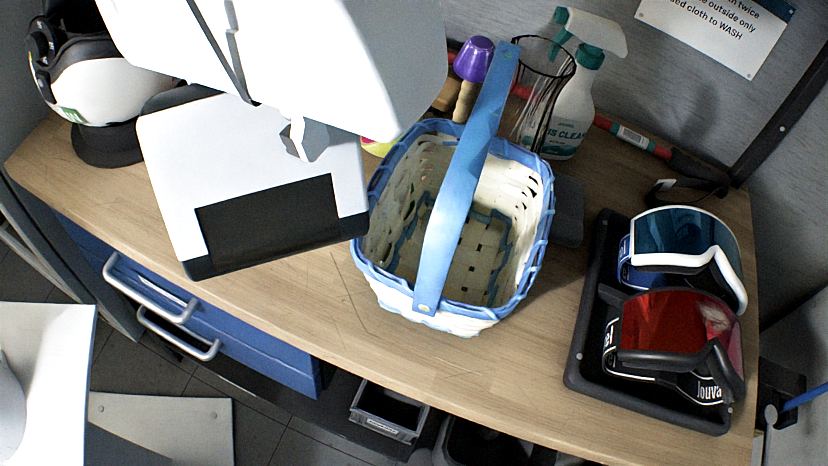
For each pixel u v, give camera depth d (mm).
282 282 478
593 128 692
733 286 441
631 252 492
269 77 170
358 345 456
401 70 144
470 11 696
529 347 483
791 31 489
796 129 596
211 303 478
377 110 149
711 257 449
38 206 648
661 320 416
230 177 234
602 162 654
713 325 403
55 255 733
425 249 293
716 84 616
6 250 1235
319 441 1159
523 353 478
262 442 1128
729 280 440
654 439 441
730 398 396
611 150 673
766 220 756
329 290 482
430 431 1223
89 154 511
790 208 709
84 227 490
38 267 865
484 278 505
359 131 169
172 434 1073
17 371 451
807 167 632
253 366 694
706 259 443
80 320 515
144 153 210
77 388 467
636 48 635
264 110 225
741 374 385
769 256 815
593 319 505
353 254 395
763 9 486
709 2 522
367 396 1067
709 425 431
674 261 451
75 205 478
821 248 733
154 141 209
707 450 438
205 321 601
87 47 371
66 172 499
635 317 436
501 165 482
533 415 442
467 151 296
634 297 455
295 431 1162
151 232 480
